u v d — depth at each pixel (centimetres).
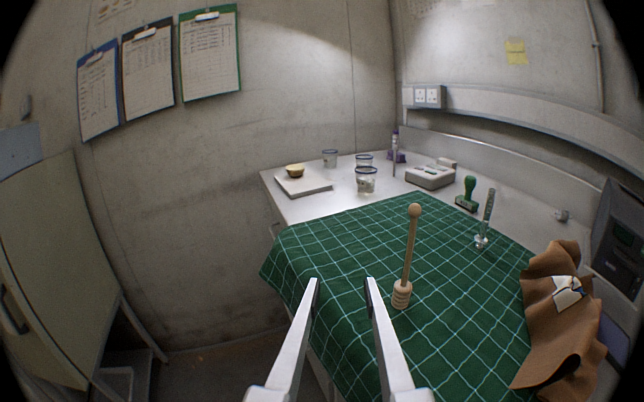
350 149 94.3
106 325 47.2
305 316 10.0
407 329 18.5
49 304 20.3
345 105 86.2
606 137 12.8
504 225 31.7
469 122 60.7
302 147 85.5
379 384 14.3
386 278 25.4
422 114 81.2
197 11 48.6
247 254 91.7
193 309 89.3
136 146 58.2
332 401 64.3
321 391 82.5
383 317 9.5
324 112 83.9
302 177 60.3
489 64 45.0
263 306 105.0
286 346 7.9
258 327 108.8
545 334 10.1
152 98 53.9
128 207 63.1
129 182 60.7
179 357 92.9
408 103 82.8
